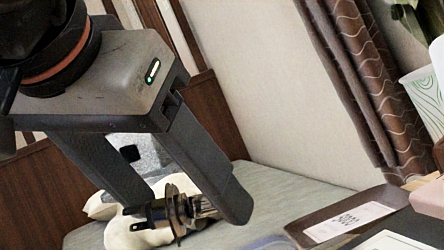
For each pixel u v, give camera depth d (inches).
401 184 70.89
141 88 27.52
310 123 106.51
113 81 27.35
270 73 115.85
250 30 116.59
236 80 141.02
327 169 107.97
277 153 133.79
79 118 29.17
